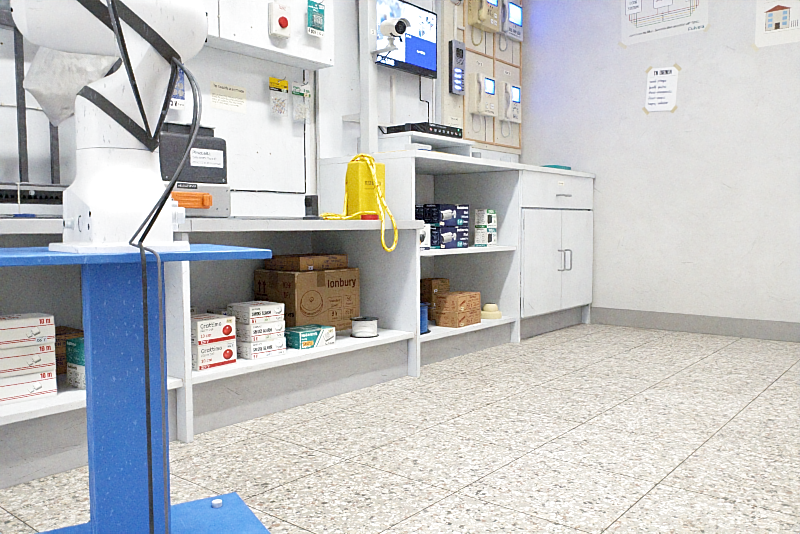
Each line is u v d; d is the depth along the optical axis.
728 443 1.635
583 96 3.596
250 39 2.258
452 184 3.205
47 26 0.897
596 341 3.063
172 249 0.877
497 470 1.463
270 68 2.477
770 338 3.074
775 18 3.006
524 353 2.786
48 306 1.899
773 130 3.034
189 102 2.223
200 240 2.274
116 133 0.922
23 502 1.305
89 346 0.937
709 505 1.276
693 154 3.257
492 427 1.773
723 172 3.176
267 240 2.495
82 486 1.384
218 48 2.299
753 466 1.480
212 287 2.318
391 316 2.420
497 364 2.570
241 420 1.830
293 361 1.927
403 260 2.371
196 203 1.751
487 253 3.101
